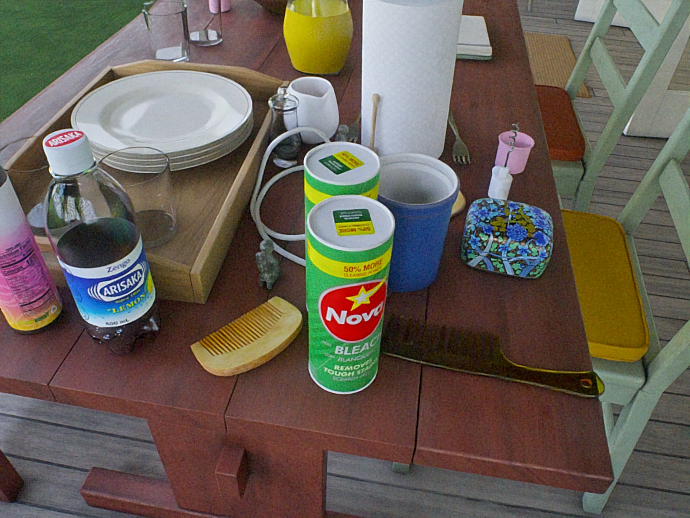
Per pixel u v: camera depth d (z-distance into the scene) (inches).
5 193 18.43
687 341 32.35
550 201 29.94
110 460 48.89
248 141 32.77
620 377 35.30
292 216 28.20
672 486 48.76
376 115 29.79
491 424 19.75
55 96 36.99
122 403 20.27
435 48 26.93
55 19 127.58
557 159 54.11
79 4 135.49
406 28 26.06
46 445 49.69
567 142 54.24
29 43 116.84
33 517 44.95
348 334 18.25
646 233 75.48
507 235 24.26
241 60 42.18
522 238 24.15
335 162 19.21
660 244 73.84
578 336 22.93
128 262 18.84
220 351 21.44
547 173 31.98
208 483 39.58
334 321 17.93
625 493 48.19
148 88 33.82
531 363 21.82
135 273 19.36
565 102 60.51
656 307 65.13
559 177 54.33
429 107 29.22
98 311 19.50
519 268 24.88
